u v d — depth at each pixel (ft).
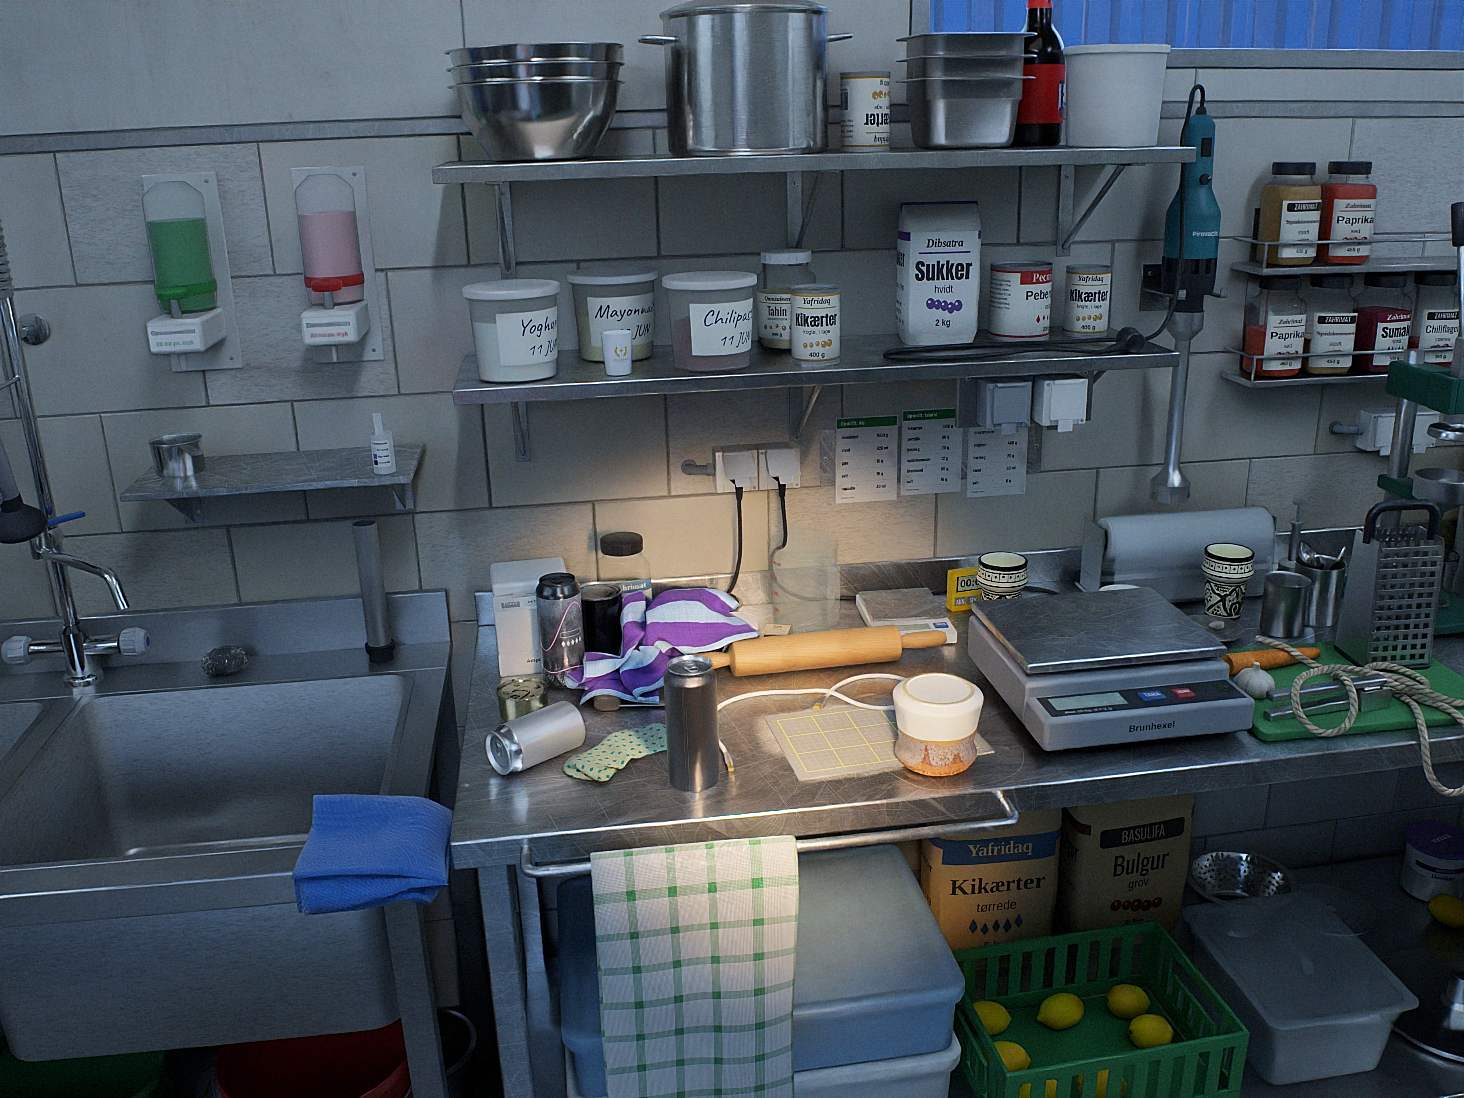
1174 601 6.911
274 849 4.887
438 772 6.920
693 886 4.737
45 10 5.654
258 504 6.554
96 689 6.339
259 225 6.109
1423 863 7.766
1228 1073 6.284
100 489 6.403
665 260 6.464
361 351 6.355
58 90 5.773
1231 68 6.584
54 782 5.758
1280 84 6.639
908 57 5.961
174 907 4.710
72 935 4.893
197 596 6.663
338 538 6.678
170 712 6.336
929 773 5.185
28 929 4.857
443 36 5.960
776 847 4.787
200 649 6.658
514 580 6.335
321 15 5.848
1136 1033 6.563
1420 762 5.383
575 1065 5.883
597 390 5.704
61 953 4.912
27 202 5.909
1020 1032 6.792
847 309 6.690
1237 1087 6.200
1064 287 6.830
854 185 6.483
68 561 5.803
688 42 5.464
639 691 5.884
